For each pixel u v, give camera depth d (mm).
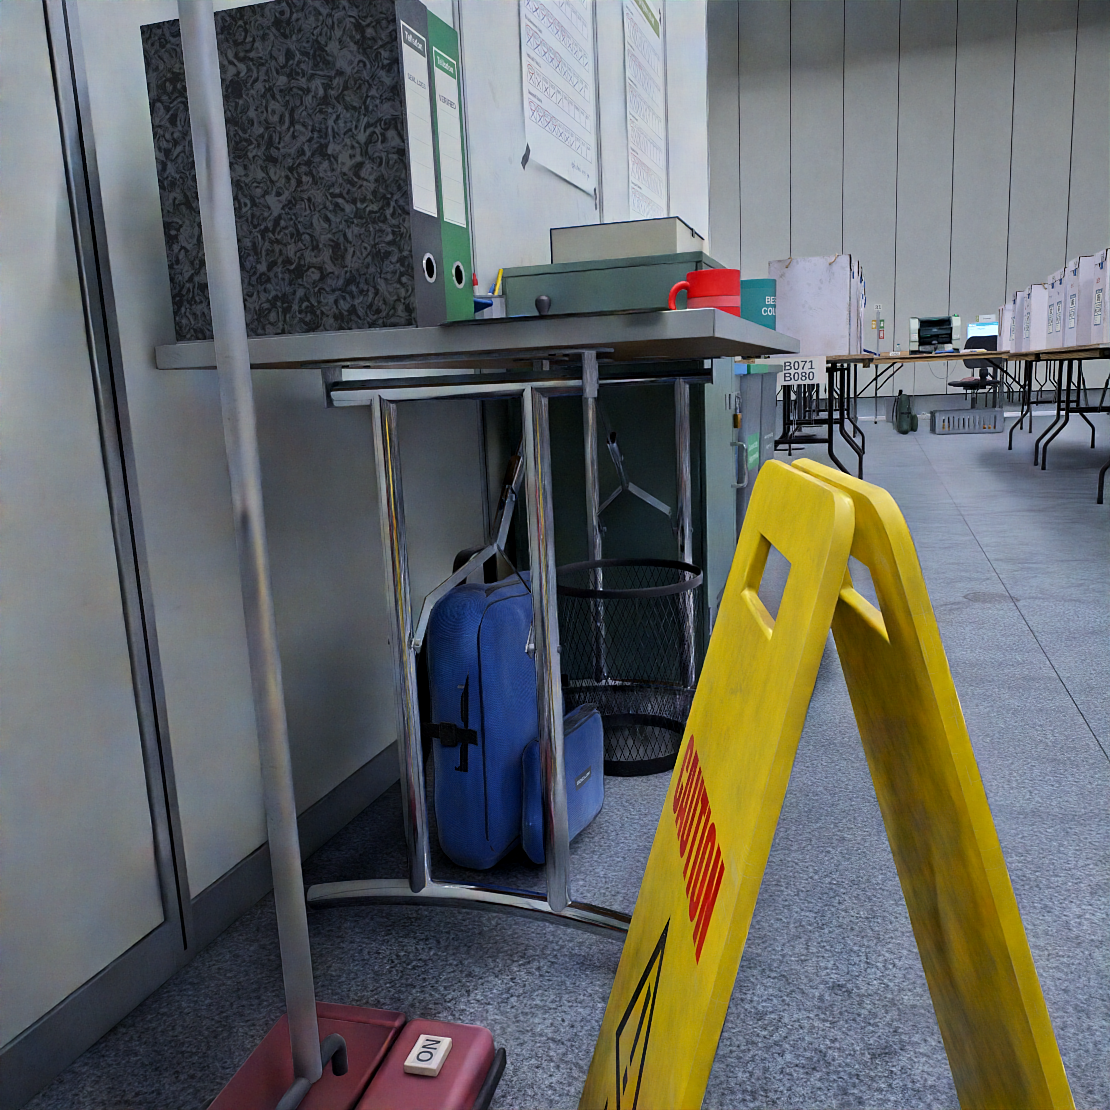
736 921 404
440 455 1791
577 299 1937
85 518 983
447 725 1256
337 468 1446
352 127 922
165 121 980
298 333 981
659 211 3559
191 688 1141
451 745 1259
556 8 2374
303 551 1363
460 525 1883
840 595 538
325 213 947
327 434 1418
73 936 976
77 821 979
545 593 1036
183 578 1125
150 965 1078
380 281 944
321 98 926
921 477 5718
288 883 729
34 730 927
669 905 542
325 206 946
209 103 628
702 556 1958
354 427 1492
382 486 1072
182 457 1121
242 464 670
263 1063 853
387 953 1139
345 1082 824
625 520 1993
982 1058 540
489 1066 873
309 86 927
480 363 1425
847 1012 997
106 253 1000
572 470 2009
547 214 2358
